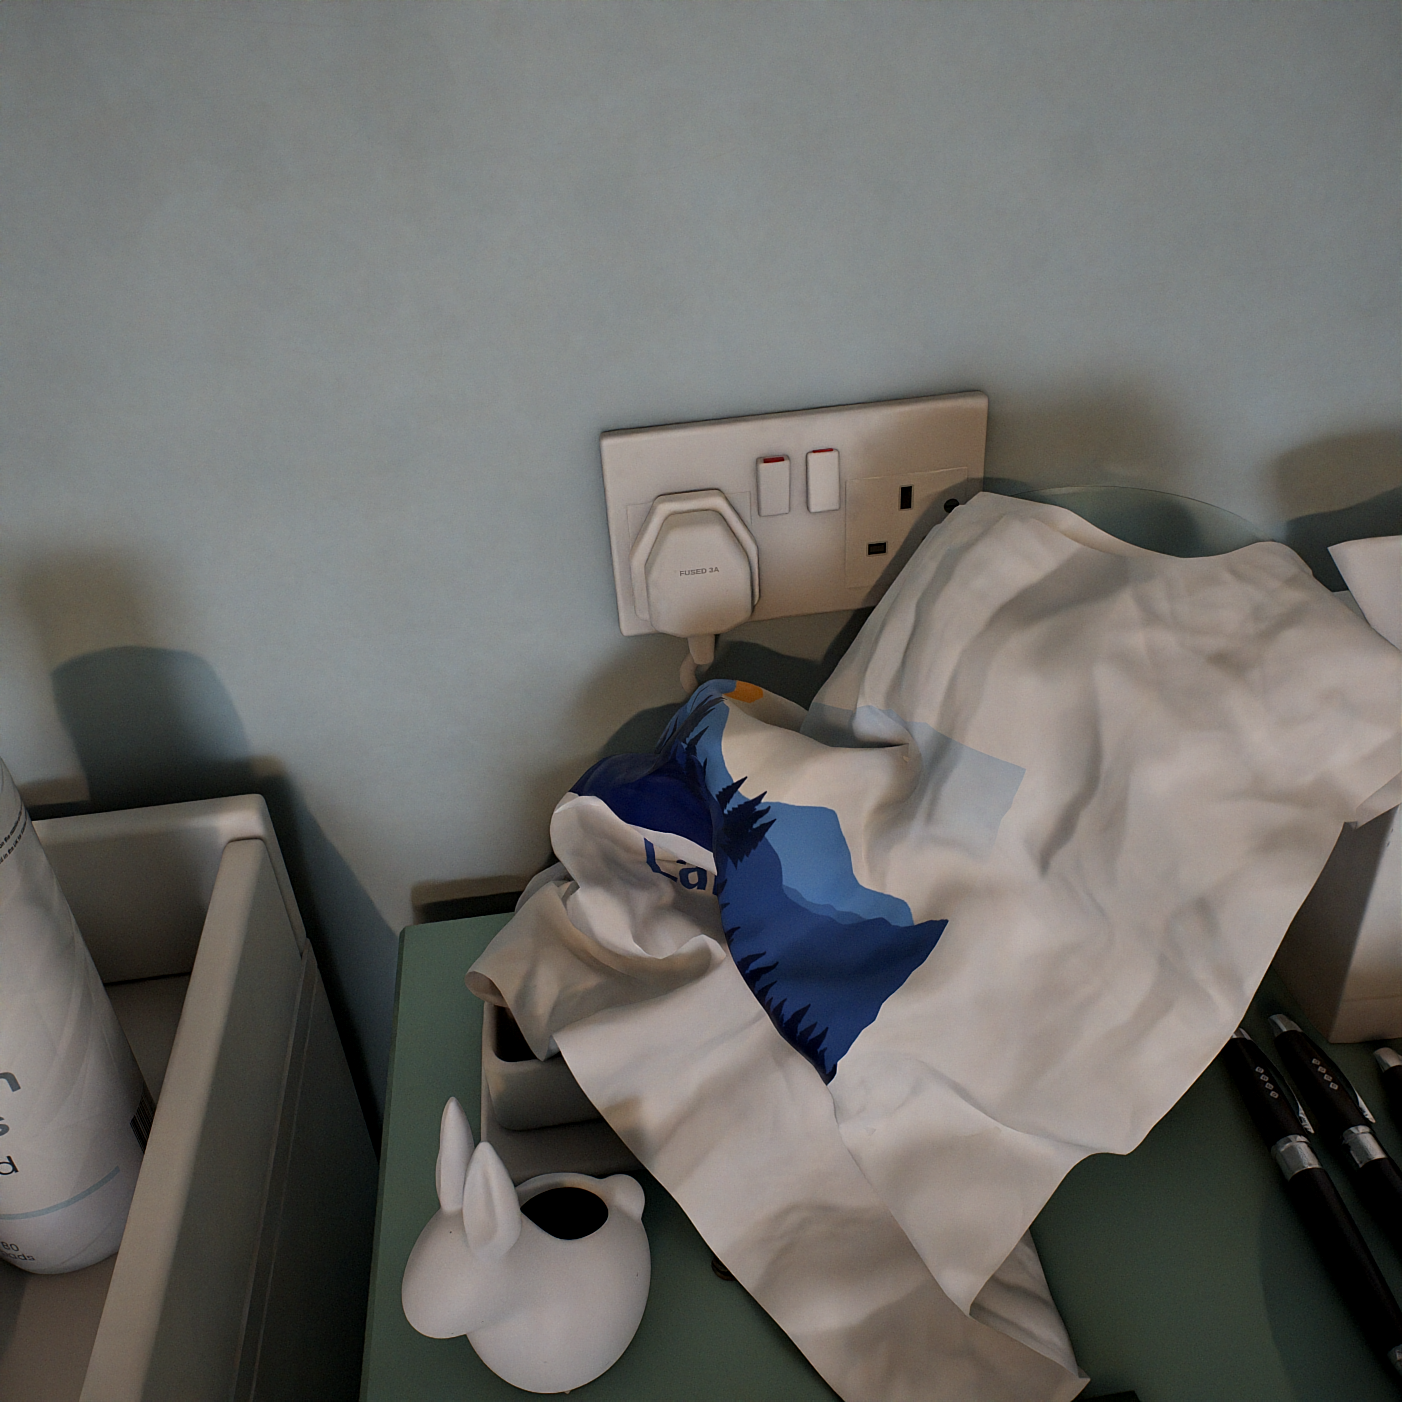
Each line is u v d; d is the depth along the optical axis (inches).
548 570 20.77
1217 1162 18.10
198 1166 16.03
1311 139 18.57
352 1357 22.40
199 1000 17.91
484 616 21.08
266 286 17.91
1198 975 13.57
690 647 20.78
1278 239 19.29
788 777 16.10
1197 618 13.94
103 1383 13.67
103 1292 17.57
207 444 19.00
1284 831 12.94
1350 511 21.99
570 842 18.59
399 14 16.36
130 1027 21.33
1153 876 13.32
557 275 18.29
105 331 17.99
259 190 17.25
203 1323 15.61
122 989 22.03
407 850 23.47
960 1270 15.10
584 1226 17.21
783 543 20.63
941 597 15.25
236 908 19.36
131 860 20.70
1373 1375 15.71
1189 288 19.53
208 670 21.01
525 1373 15.43
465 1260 14.50
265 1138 18.87
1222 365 20.27
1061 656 13.92
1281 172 18.77
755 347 19.20
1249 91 18.11
